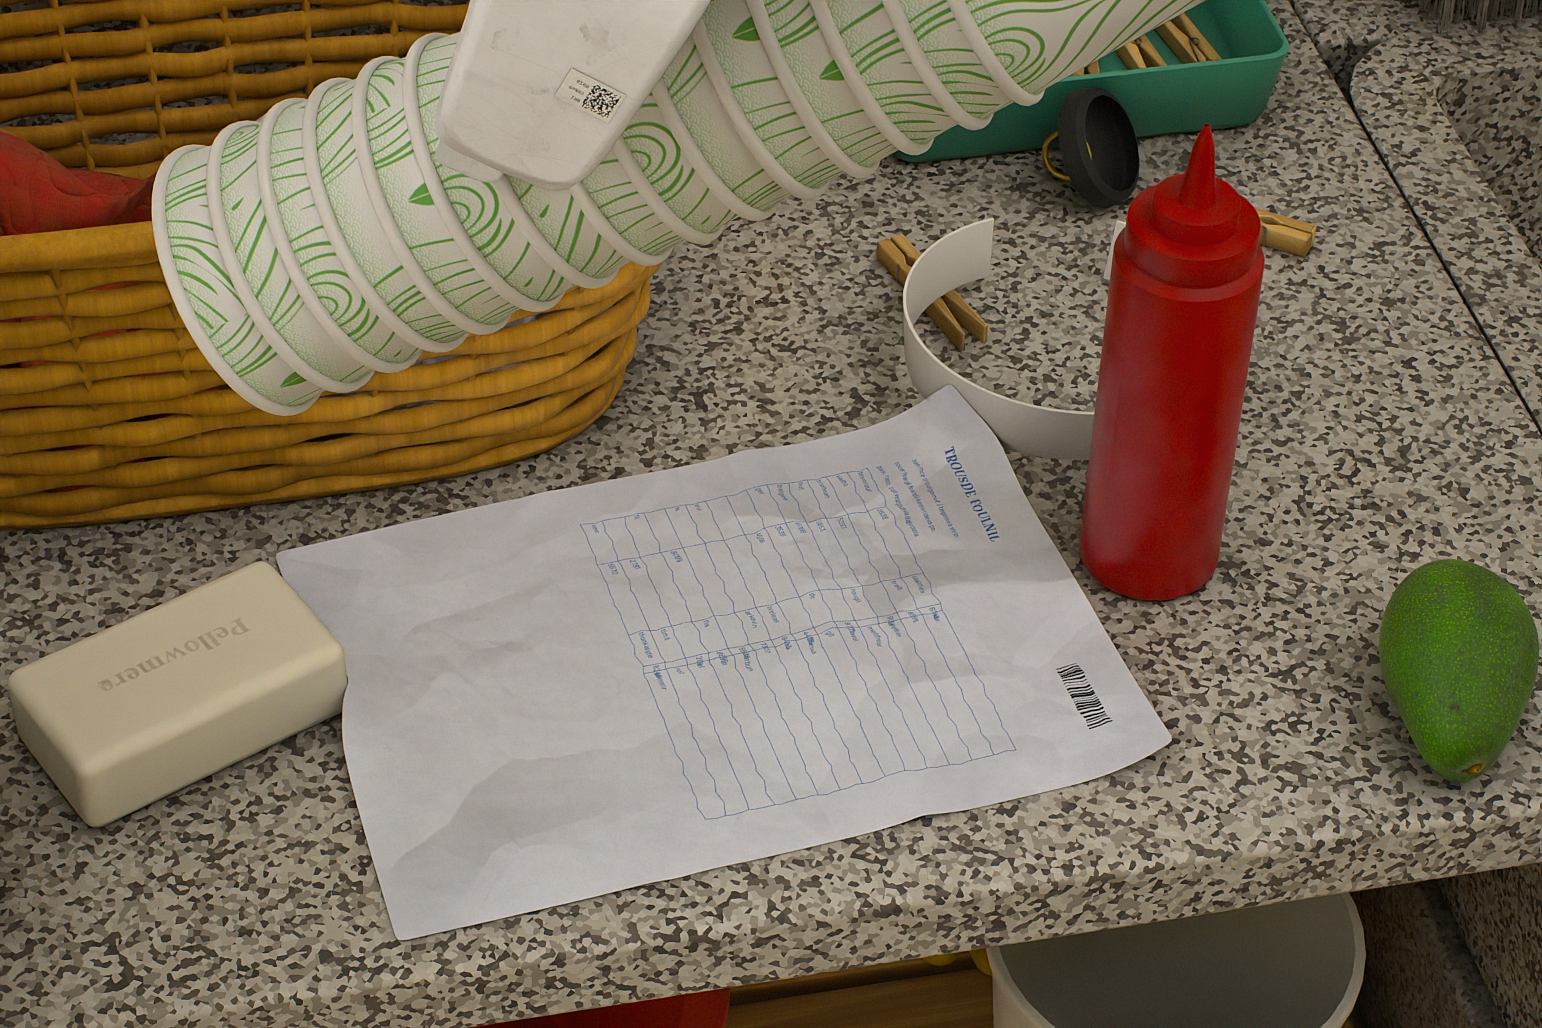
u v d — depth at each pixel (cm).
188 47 148.8
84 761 113.2
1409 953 157.2
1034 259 140.6
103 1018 109.4
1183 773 118.4
